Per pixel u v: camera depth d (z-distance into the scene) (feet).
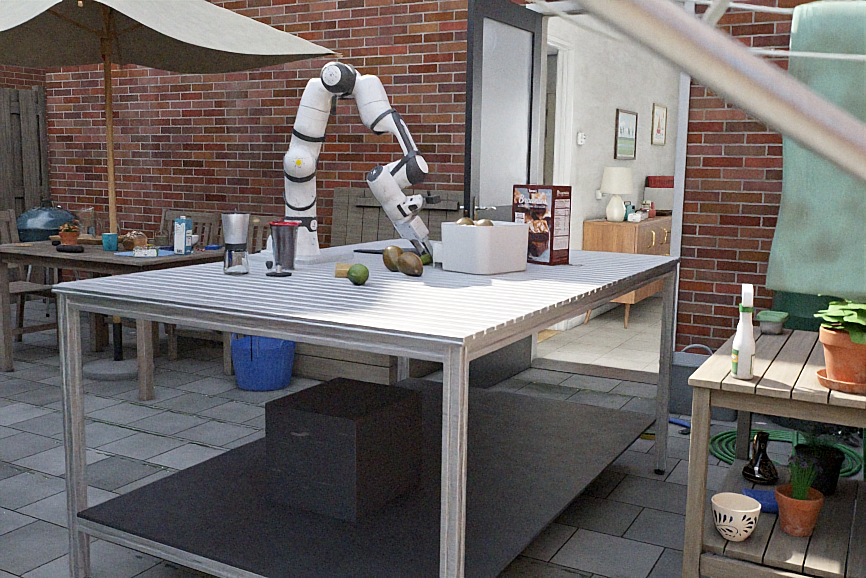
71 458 8.034
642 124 26.071
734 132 14.977
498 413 11.535
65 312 7.829
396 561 7.210
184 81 20.962
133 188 22.239
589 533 9.603
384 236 18.373
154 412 13.928
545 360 18.001
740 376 6.799
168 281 8.189
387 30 18.067
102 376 15.845
